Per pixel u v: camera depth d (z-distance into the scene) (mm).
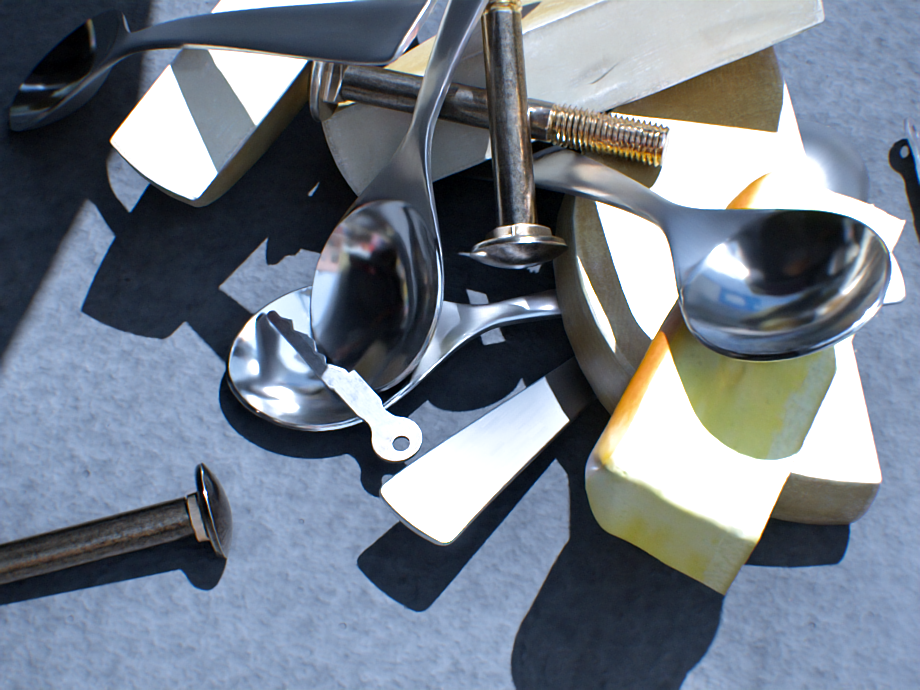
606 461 420
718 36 495
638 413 424
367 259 514
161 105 499
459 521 465
